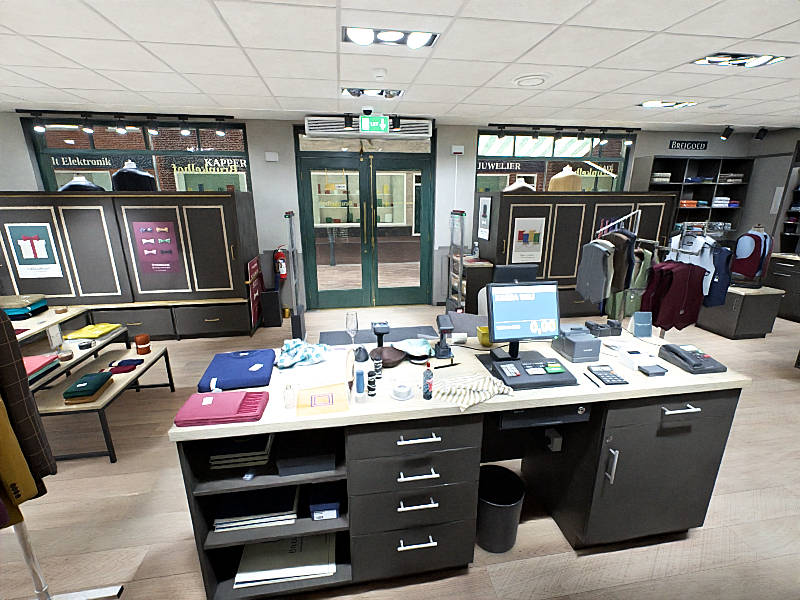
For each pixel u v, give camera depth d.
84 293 4.221
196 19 1.921
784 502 2.155
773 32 2.081
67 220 3.997
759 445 2.644
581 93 3.335
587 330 1.845
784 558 1.824
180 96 3.423
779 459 2.505
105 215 4.042
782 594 1.660
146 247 4.220
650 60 2.514
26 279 4.089
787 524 2.012
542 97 3.470
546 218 4.862
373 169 5.353
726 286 3.317
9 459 1.109
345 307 5.849
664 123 5.166
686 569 1.771
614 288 3.571
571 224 4.942
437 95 3.396
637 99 3.545
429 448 1.483
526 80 2.848
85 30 2.048
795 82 3.011
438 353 1.837
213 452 1.500
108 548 1.878
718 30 2.054
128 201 4.066
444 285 5.886
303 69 2.689
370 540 1.563
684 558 1.824
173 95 3.388
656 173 5.569
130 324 4.345
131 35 2.113
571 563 1.800
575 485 1.828
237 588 1.573
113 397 2.492
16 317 2.837
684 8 1.811
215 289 4.464
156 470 2.412
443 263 5.783
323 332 4.793
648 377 1.647
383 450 1.451
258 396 1.421
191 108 4.244
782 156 5.615
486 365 1.753
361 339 4.572
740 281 4.597
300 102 3.649
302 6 1.785
